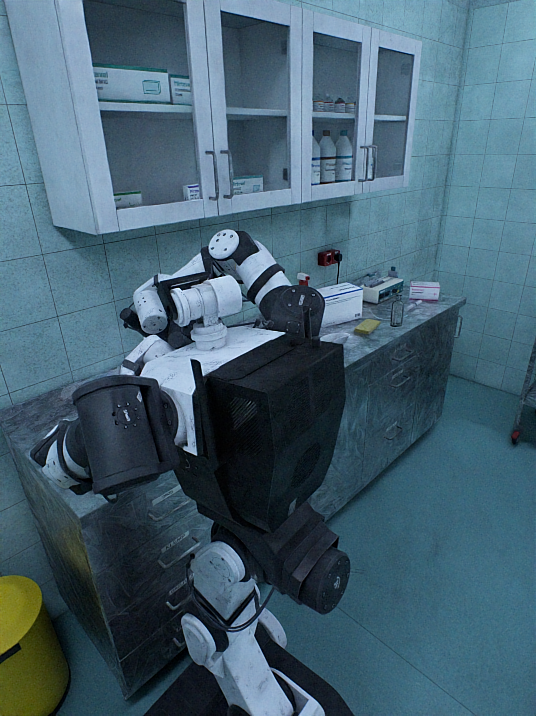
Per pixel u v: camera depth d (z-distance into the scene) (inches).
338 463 78.24
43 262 53.51
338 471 79.14
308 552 31.55
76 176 44.82
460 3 102.31
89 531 44.07
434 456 103.80
